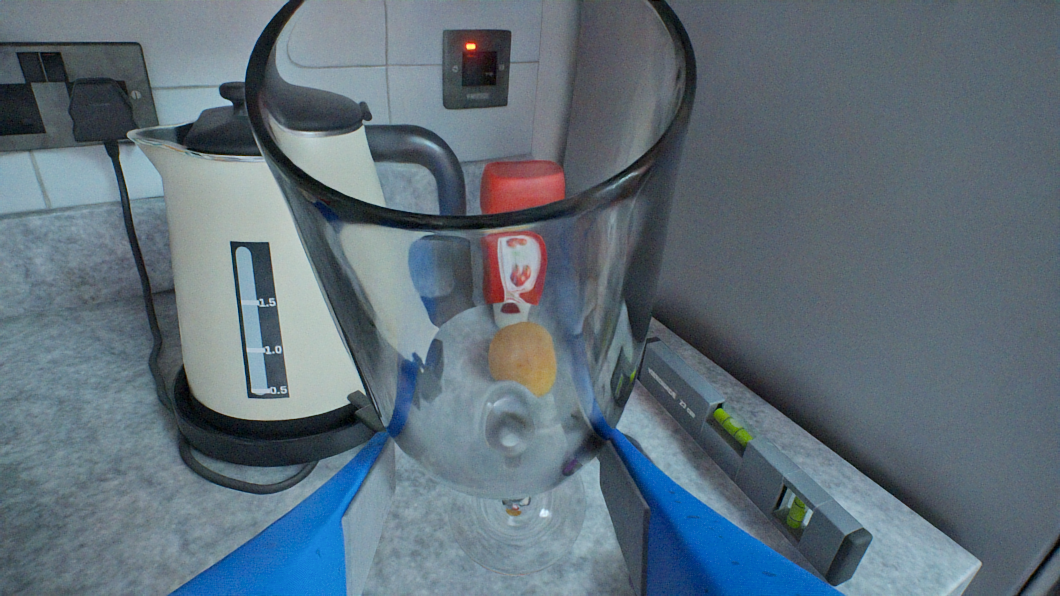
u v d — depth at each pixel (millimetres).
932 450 450
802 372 537
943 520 453
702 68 565
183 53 538
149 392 481
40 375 487
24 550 353
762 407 527
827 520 370
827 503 380
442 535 386
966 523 439
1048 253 364
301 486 411
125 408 463
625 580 369
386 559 368
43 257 544
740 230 565
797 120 492
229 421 416
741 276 575
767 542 402
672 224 642
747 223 557
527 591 357
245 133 354
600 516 410
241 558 84
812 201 495
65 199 543
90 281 573
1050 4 340
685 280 642
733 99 542
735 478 443
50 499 385
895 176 434
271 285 376
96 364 505
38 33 481
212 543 368
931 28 394
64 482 398
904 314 448
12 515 372
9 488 390
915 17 401
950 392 430
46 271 550
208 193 354
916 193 424
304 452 417
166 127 392
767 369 571
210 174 350
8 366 493
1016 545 412
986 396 410
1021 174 368
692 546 88
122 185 541
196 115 566
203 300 384
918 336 442
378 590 350
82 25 493
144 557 356
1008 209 378
